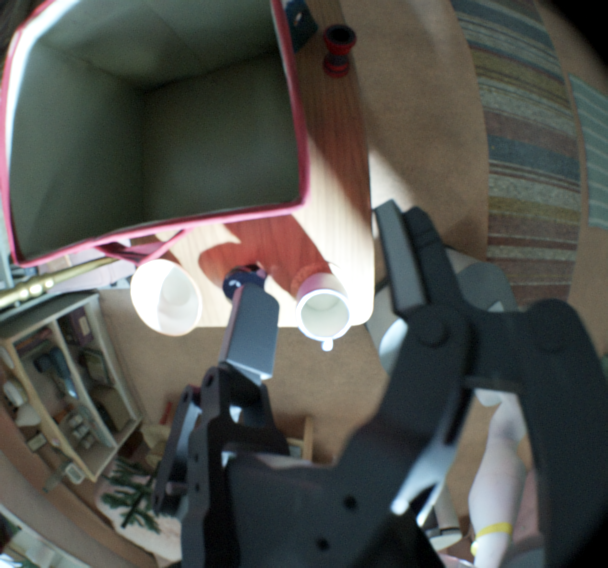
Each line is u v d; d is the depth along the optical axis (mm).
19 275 823
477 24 401
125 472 949
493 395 402
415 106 644
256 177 317
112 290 1150
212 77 310
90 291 1188
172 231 429
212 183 339
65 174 217
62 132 200
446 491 798
